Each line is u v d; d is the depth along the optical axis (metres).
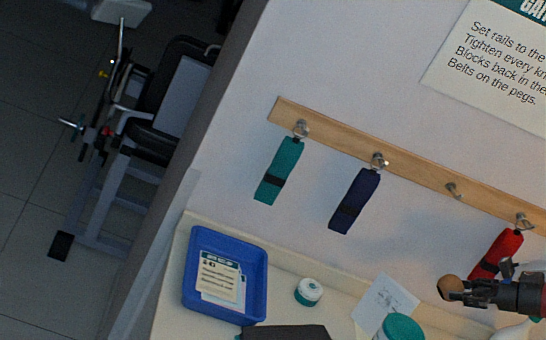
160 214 2.343
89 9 4.684
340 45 1.862
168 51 2.648
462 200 2.069
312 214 2.132
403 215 2.122
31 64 3.978
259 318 1.945
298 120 1.955
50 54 4.124
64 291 2.925
